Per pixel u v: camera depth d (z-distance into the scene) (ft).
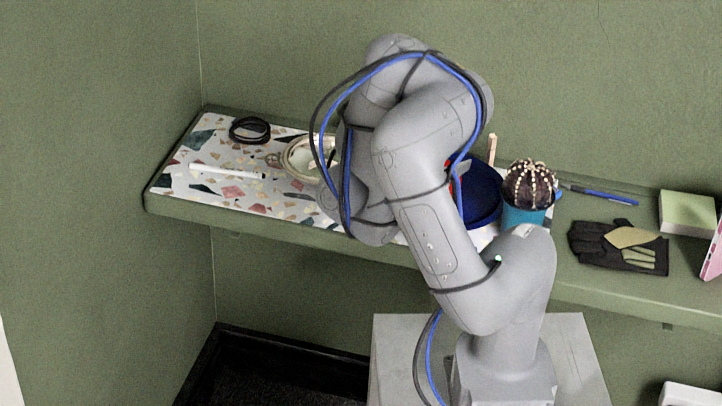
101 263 5.146
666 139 5.464
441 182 3.321
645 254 5.145
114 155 5.041
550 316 4.646
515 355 3.928
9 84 3.933
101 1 4.567
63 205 4.596
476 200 5.468
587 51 5.266
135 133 5.246
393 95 3.633
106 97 4.817
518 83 5.494
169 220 6.006
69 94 4.441
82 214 4.812
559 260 5.139
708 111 5.294
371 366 4.721
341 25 5.565
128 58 4.977
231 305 7.251
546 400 3.924
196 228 6.532
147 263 5.788
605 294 4.976
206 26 5.809
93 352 5.271
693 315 4.910
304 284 6.915
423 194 3.312
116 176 5.116
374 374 4.718
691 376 6.487
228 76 5.989
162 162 5.707
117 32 4.795
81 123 4.612
